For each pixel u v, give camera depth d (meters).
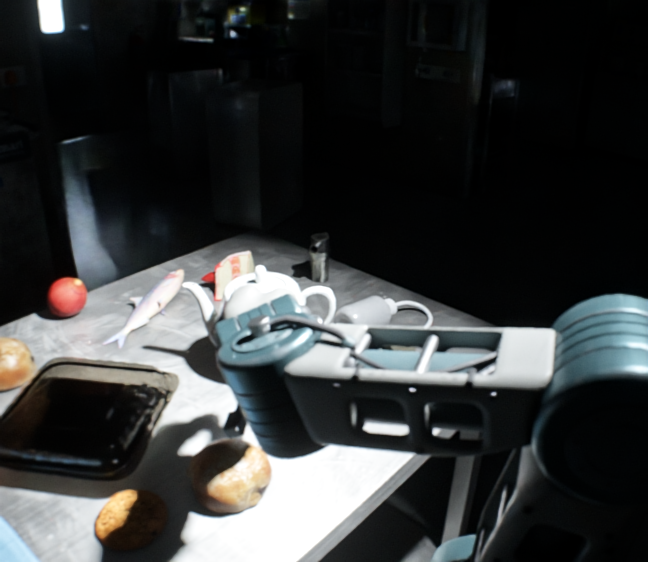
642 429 0.270
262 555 0.591
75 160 4.850
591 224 3.984
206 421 0.779
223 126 3.241
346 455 0.740
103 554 0.568
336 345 0.355
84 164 4.741
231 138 3.256
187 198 4.028
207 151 4.429
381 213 3.919
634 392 0.264
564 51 5.618
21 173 1.862
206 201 3.985
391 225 3.734
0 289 1.924
